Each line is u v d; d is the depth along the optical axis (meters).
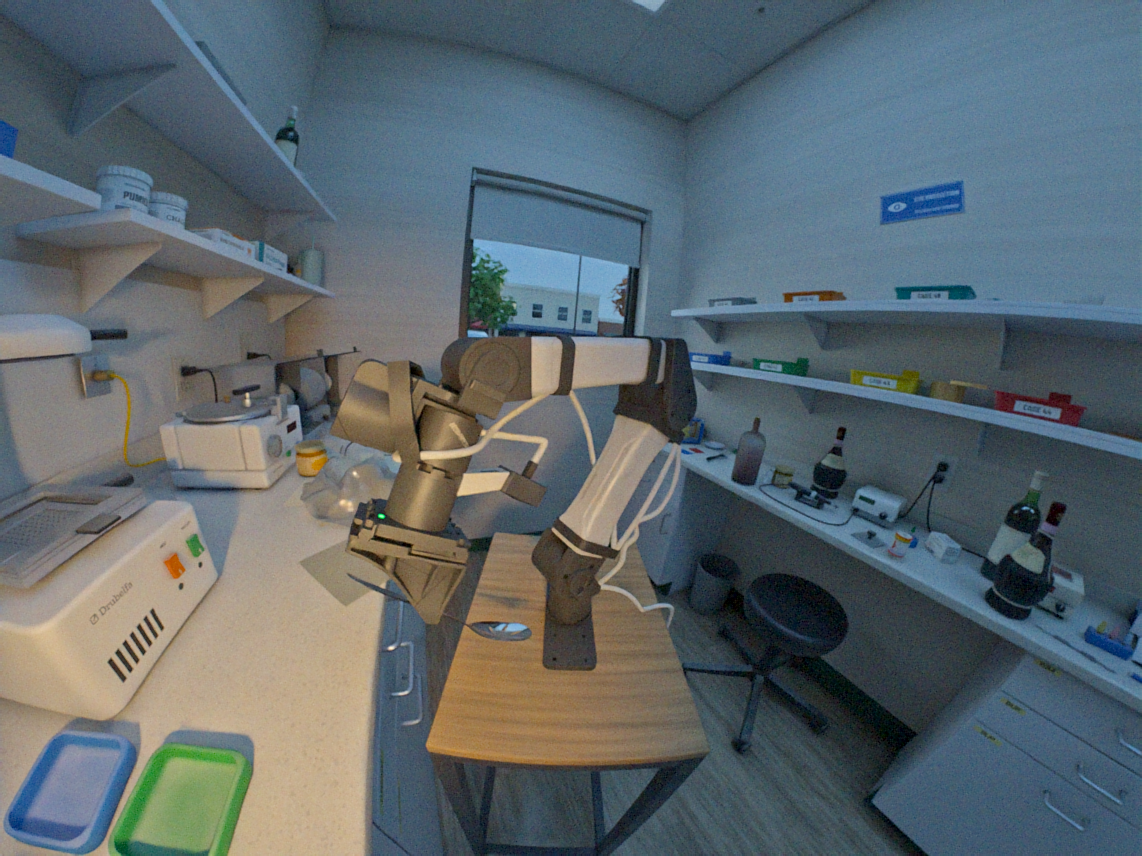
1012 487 0.461
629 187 1.503
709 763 0.643
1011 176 0.376
